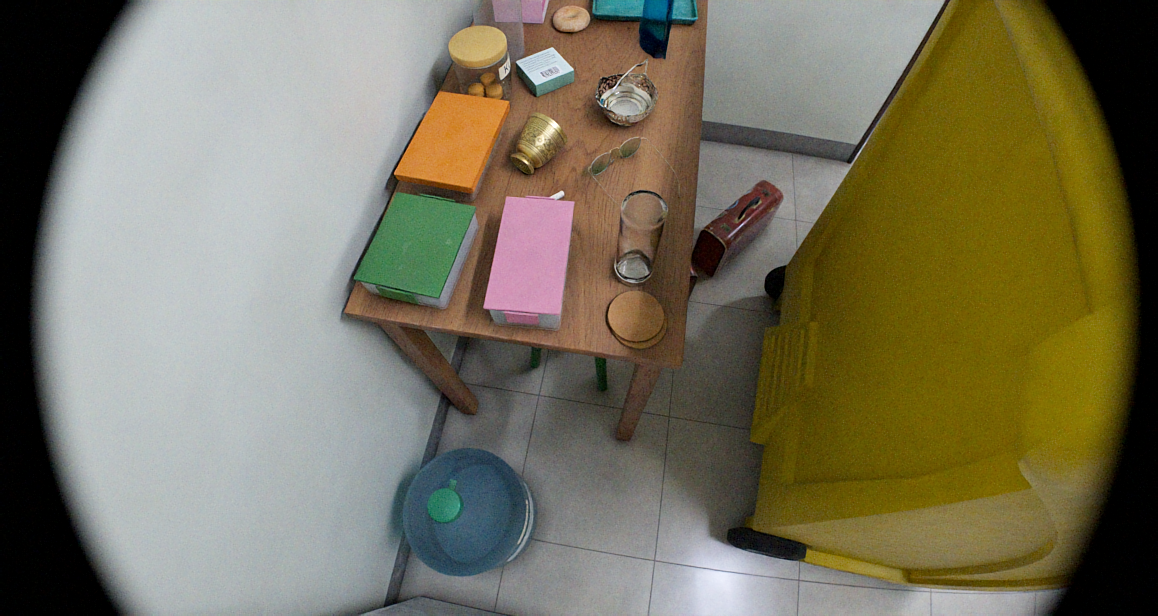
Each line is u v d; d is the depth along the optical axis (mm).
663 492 1345
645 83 938
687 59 1029
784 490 971
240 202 542
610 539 1293
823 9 1351
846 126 1719
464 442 1404
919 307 662
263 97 545
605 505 1331
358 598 987
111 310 392
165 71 403
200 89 451
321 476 803
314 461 777
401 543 1207
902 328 698
